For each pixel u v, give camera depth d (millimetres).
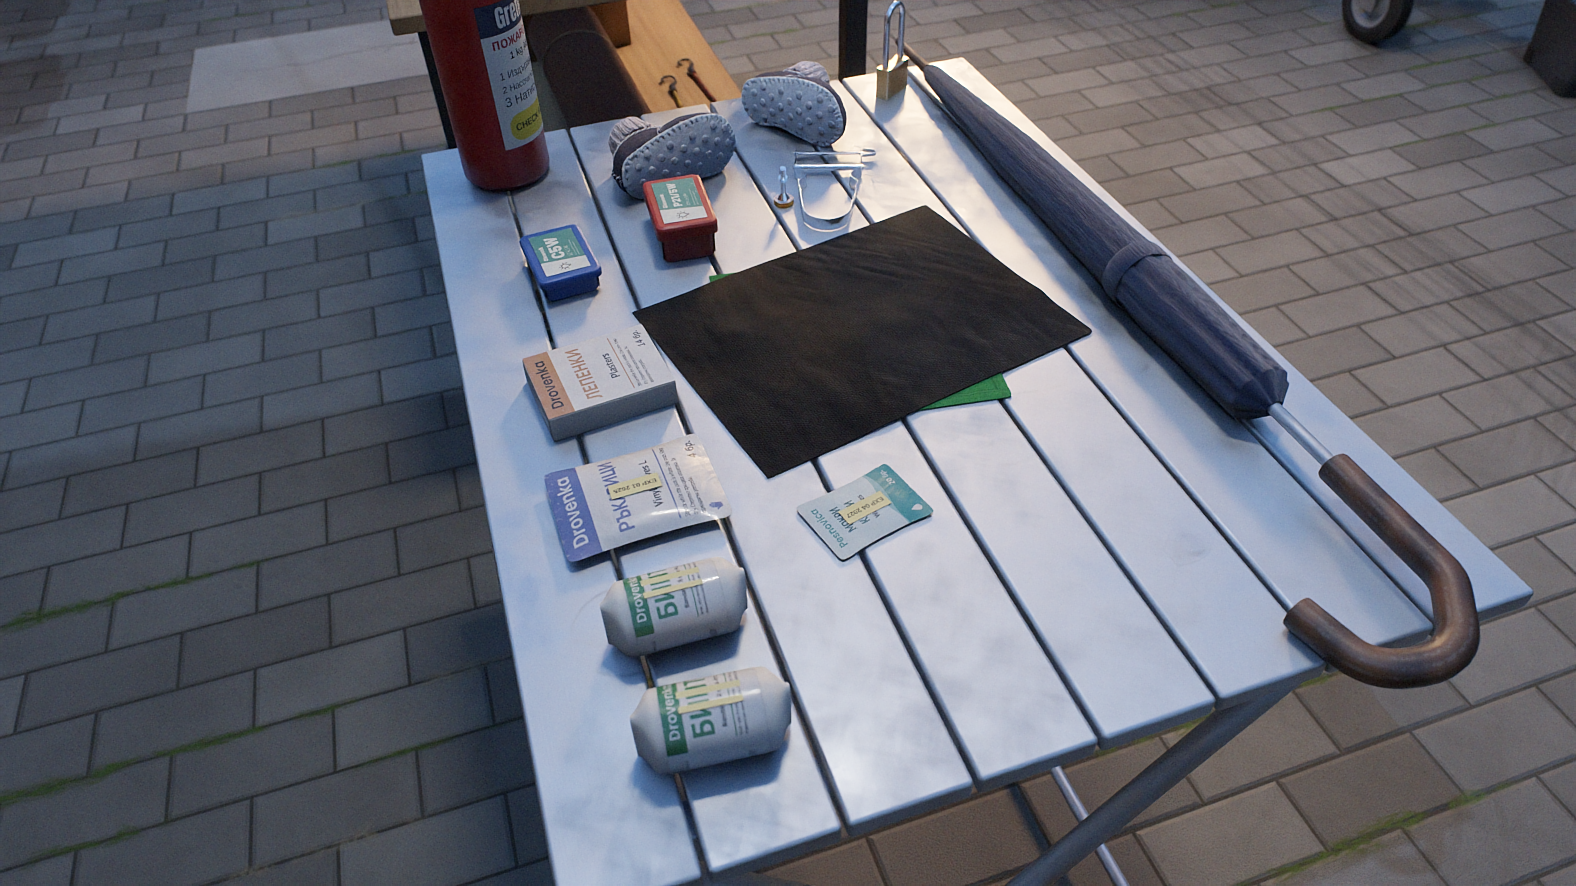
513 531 705
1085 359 816
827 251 925
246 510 1684
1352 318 1963
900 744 586
